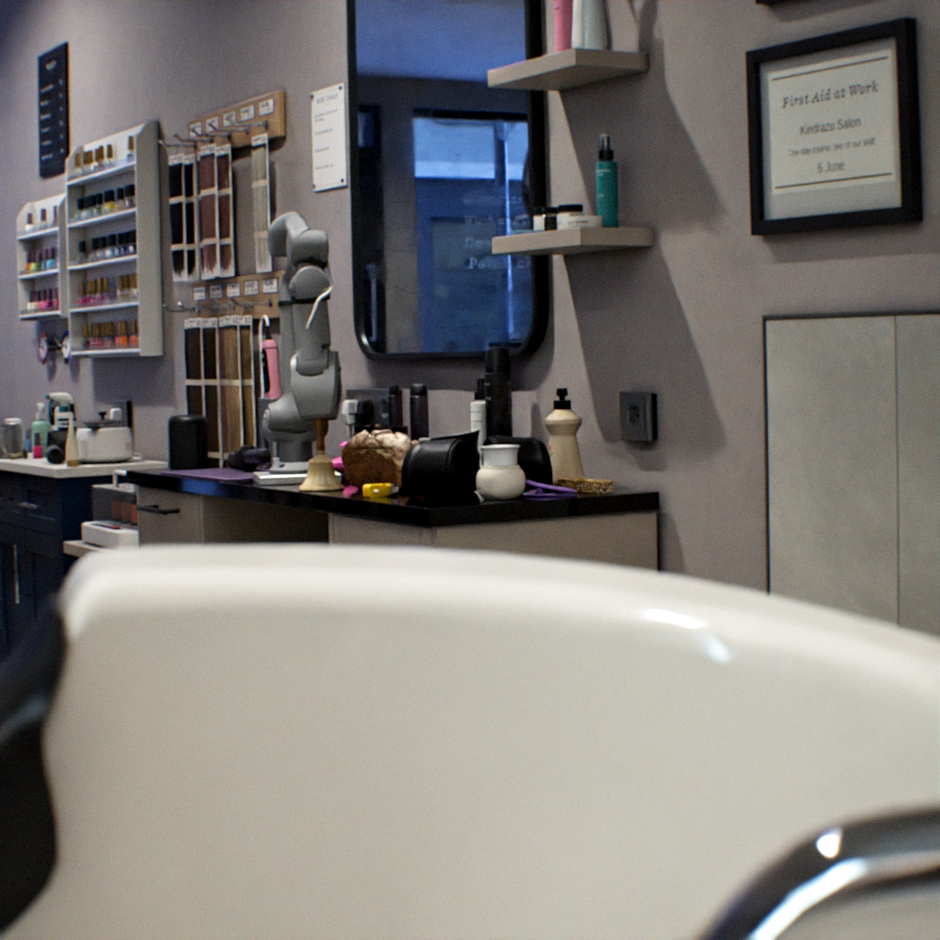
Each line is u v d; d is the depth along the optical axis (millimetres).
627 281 3310
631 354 3312
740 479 3062
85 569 525
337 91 4247
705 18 3071
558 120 3473
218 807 517
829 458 2853
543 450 3247
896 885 271
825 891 276
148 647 508
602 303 3381
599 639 503
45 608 523
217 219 4704
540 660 510
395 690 519
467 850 519
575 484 3269
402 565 534
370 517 3192
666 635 495
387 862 522
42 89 6136
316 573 523
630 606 504
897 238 2708
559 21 3325
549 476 3247
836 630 477
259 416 4352
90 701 505
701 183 3109
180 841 516
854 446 2802
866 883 273
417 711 519
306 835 522
